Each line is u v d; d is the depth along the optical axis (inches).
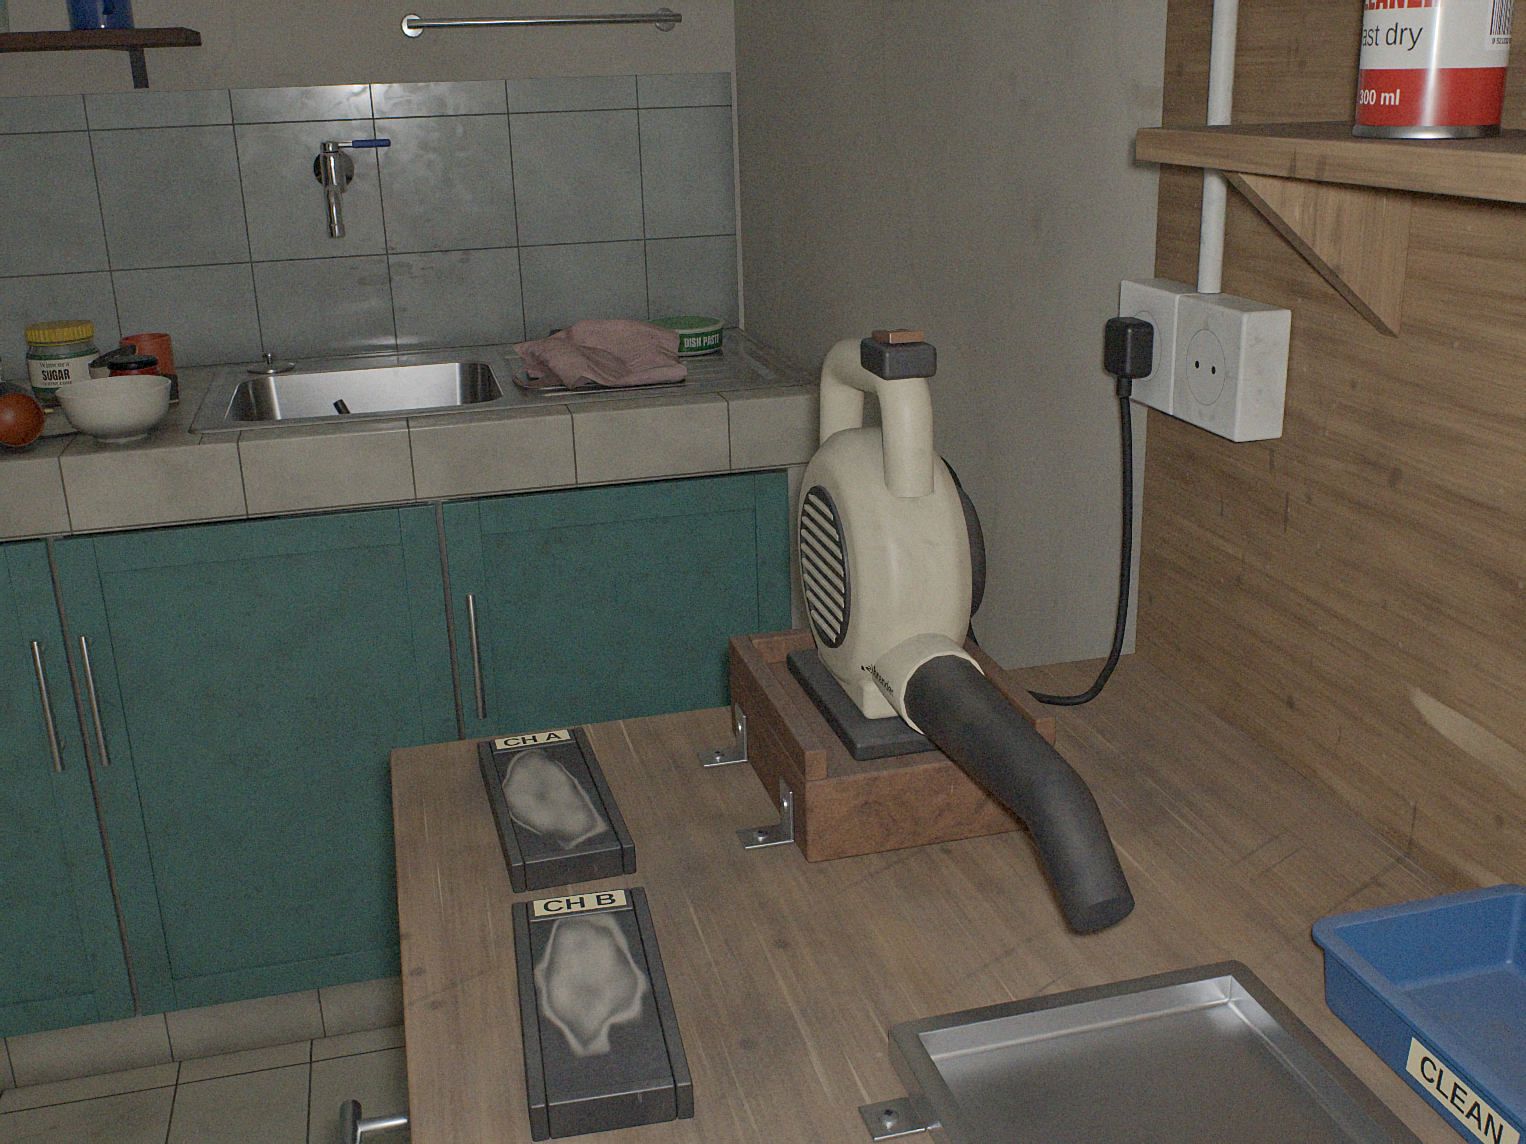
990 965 33.05
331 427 76.50
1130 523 45.84
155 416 74.72
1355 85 35.86
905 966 33.10
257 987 82.76
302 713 79.07
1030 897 35.69
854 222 76.94
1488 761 33.86
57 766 74.48
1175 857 37.27
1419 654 35.84
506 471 77.80
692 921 35.10
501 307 98.03
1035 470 58.34
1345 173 27.69
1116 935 34.03
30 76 87.40
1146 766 42.10
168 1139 77.80
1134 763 42.30
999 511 62.31
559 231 97.51
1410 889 35.50
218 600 76.18
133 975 81.40
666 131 97.32
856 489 37.17
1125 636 52.40
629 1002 30.83
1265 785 40.80
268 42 90.10
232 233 92.51
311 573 76.98
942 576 36.65
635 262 99.36
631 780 42.16
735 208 100.29
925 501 36.84
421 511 77.13
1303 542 40.05
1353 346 37.06
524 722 82.41
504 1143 27.93
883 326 74.24
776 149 90.01
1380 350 36.05
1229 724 44.58
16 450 73.69
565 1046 29.48
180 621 76.01
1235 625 43.84
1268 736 42.73
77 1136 78.14
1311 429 39.15
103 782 77.14
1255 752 42.74
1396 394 35.65
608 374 84.88
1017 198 57.25
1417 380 34.86
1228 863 36.91
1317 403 38.77
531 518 78.72
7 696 74.92
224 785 79.16
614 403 80.08
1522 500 31.96
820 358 85.63
